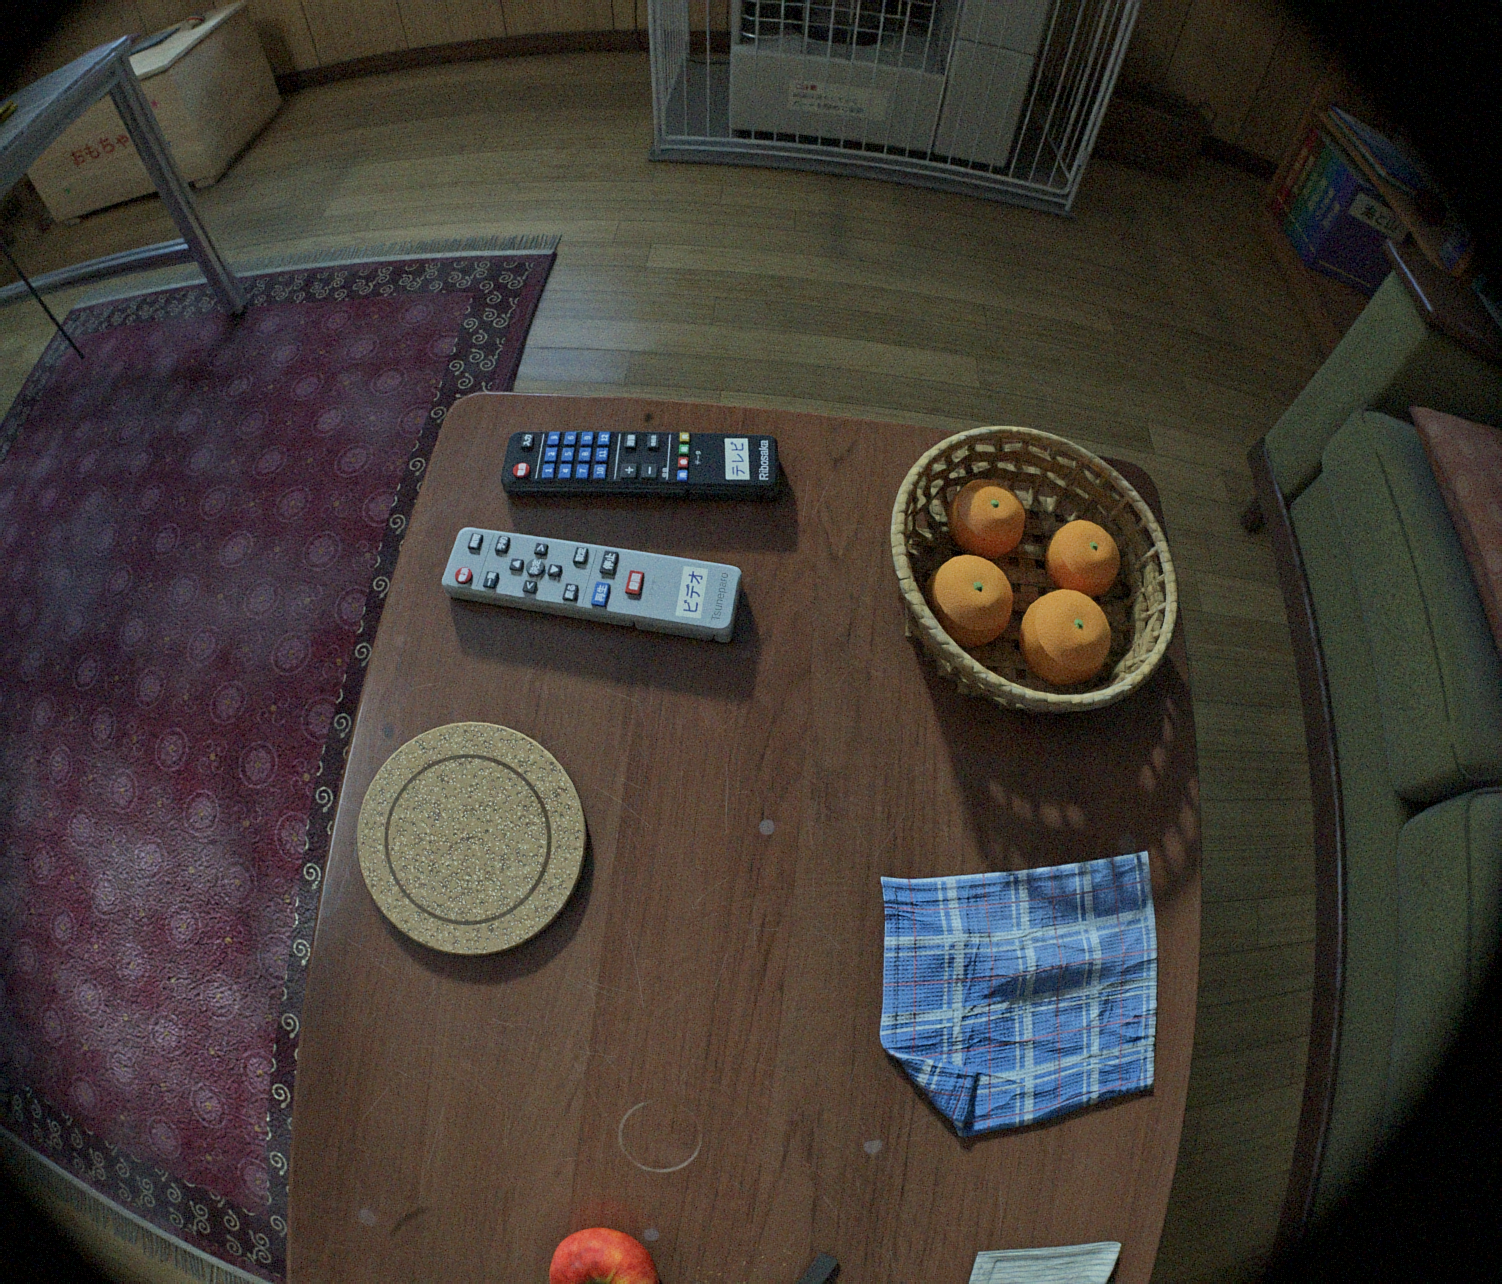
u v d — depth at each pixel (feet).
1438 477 1.899
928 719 1.694
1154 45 4.564
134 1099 2.415
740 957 1.495
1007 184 4.760
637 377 3.965
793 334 4.086
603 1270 1.060
